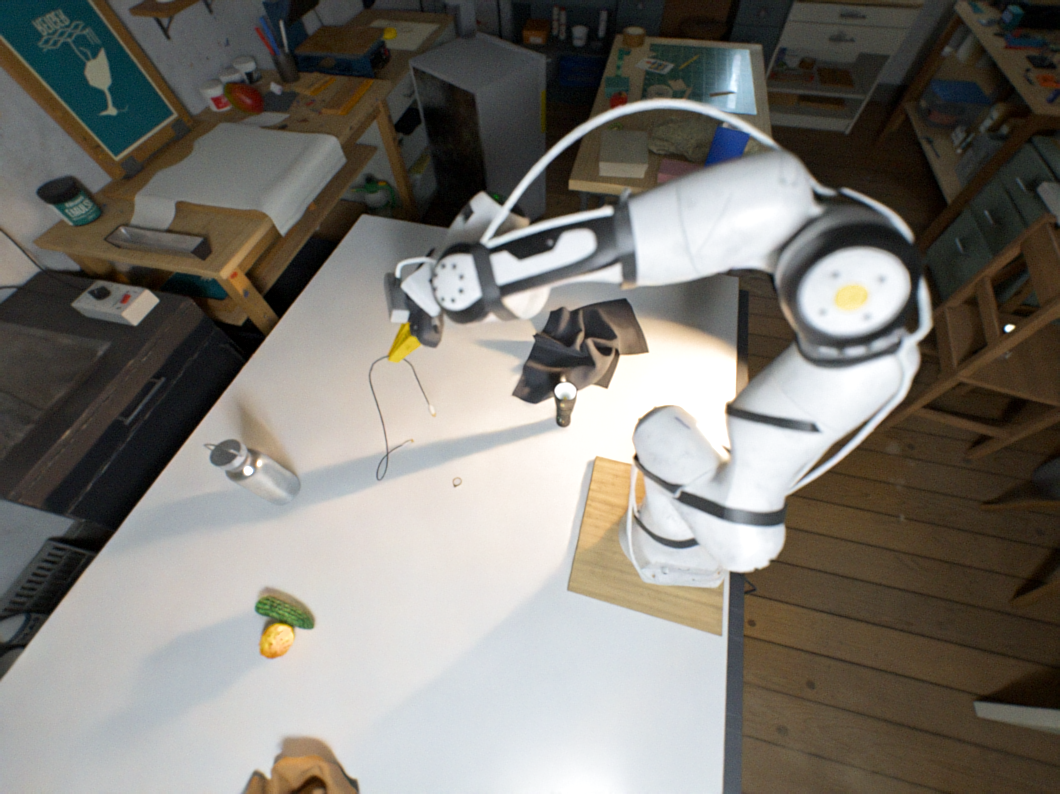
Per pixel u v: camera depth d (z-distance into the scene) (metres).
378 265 1.376
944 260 2.242
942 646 1.453
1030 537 1.636
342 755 0.727
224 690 0.779
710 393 1.097
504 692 0.770
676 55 1.933
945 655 1.439
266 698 0.771
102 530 1.701
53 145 1.361
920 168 2.937
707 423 1.051
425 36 2.350
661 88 1.732
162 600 0.861
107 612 0.851
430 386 1.124
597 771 0.710
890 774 1.282
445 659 0.798
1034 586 1.546
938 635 1.470
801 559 1.609
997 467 1.787
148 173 1.510
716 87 1.764
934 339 2.150
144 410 1.222
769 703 1.379
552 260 0.463
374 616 0.839
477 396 1.105
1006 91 2.672
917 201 2.744
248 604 0.854
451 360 1.168
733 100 1.701
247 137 1.625
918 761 1.297
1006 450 1.827
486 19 3.412
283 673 0.791
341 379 1.141
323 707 0.763
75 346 1.159
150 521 0.947
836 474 1.783
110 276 1.517
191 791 0.706
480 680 0.780
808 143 3.129
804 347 0.455
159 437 1.279
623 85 1.710
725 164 0.421
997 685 1.393
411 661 0.797
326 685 0.780
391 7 2.903
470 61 2.001
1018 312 1.979
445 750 0.728
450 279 0.506
